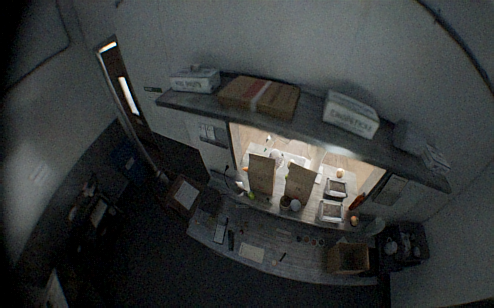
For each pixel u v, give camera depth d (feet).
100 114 2.562
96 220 2.218
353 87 1.988
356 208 3.890
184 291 3.698
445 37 0.995
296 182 3.232
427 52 1.257
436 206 3.508
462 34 0.821
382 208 3.992
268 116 1.642
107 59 1.729
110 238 2.794
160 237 4.547
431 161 1.674
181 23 1.496
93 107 2.105
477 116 1.366
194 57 1.950
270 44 1.785
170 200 3.603
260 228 3.768
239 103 1.605
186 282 3.954
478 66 0.876
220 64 2.046
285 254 3.430
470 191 2.371
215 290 4.215
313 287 5.158
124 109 3.362
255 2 1.381
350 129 1.754
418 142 1.585
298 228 3.988
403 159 1.732
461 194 2.723
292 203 3.558
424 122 1.958
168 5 1.228
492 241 1.248
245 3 1.389
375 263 3.203
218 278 4.555
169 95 1.637
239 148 3.798
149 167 6.354
